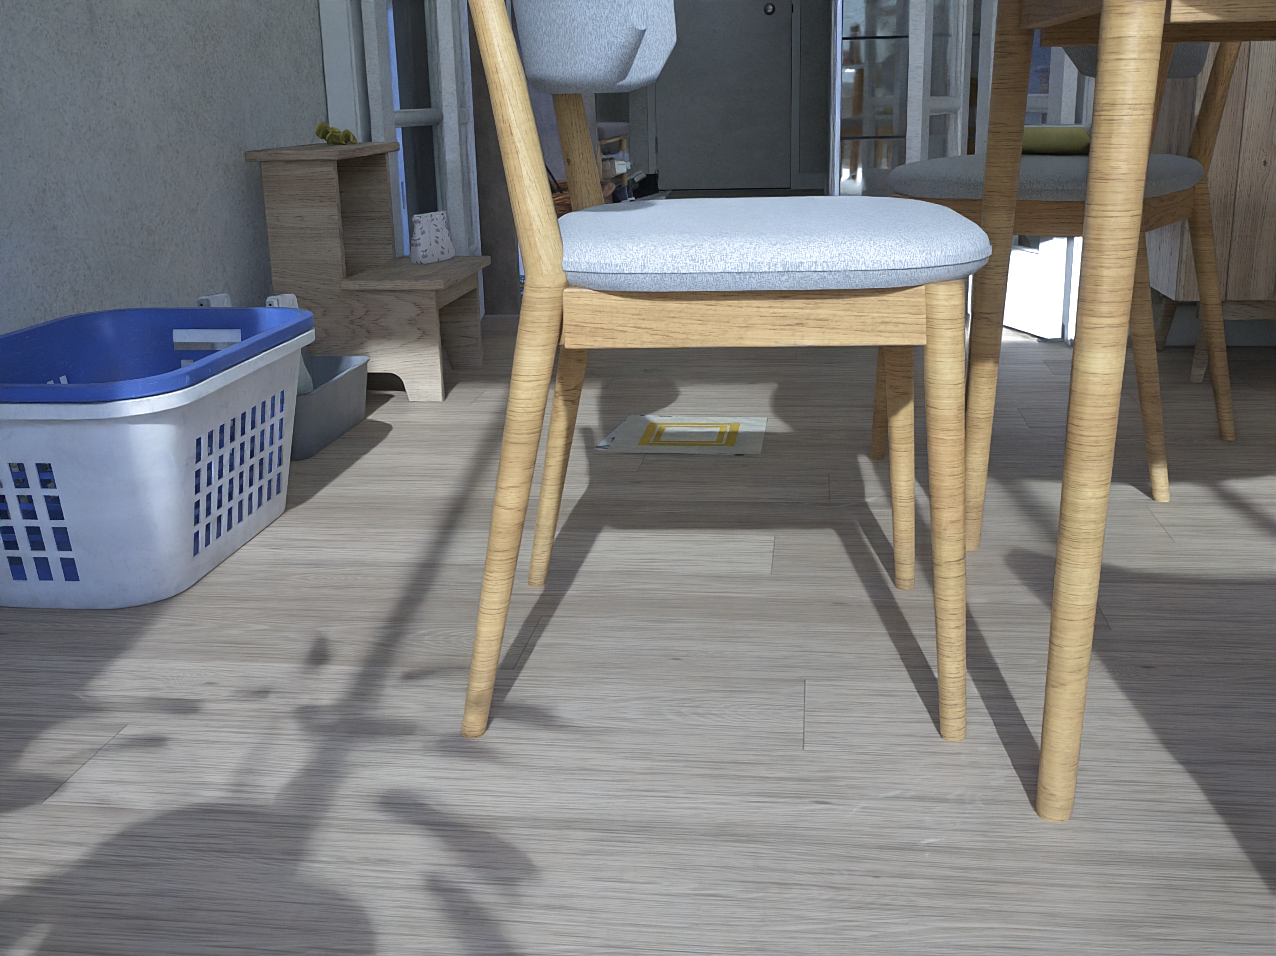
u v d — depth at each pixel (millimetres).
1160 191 1953
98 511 1580
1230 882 1026
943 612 1224
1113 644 1464
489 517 1963
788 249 1128
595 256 1151
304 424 2280
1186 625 1510
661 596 1638
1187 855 1063
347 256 2996
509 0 5057
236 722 1333
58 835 1135
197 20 2529
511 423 1206
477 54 3595
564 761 1238
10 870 1084
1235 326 3061
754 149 8223
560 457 1618
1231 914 986
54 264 2066
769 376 2879
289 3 2966
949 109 3264
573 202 1523
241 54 2724
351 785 1205
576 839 1108
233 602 1654
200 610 1631
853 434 2380
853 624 1537
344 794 1190
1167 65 1825
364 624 1574
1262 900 1002
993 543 1796
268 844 1113
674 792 1179
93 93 2171
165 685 1423
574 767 1227
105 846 1116
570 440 1618
